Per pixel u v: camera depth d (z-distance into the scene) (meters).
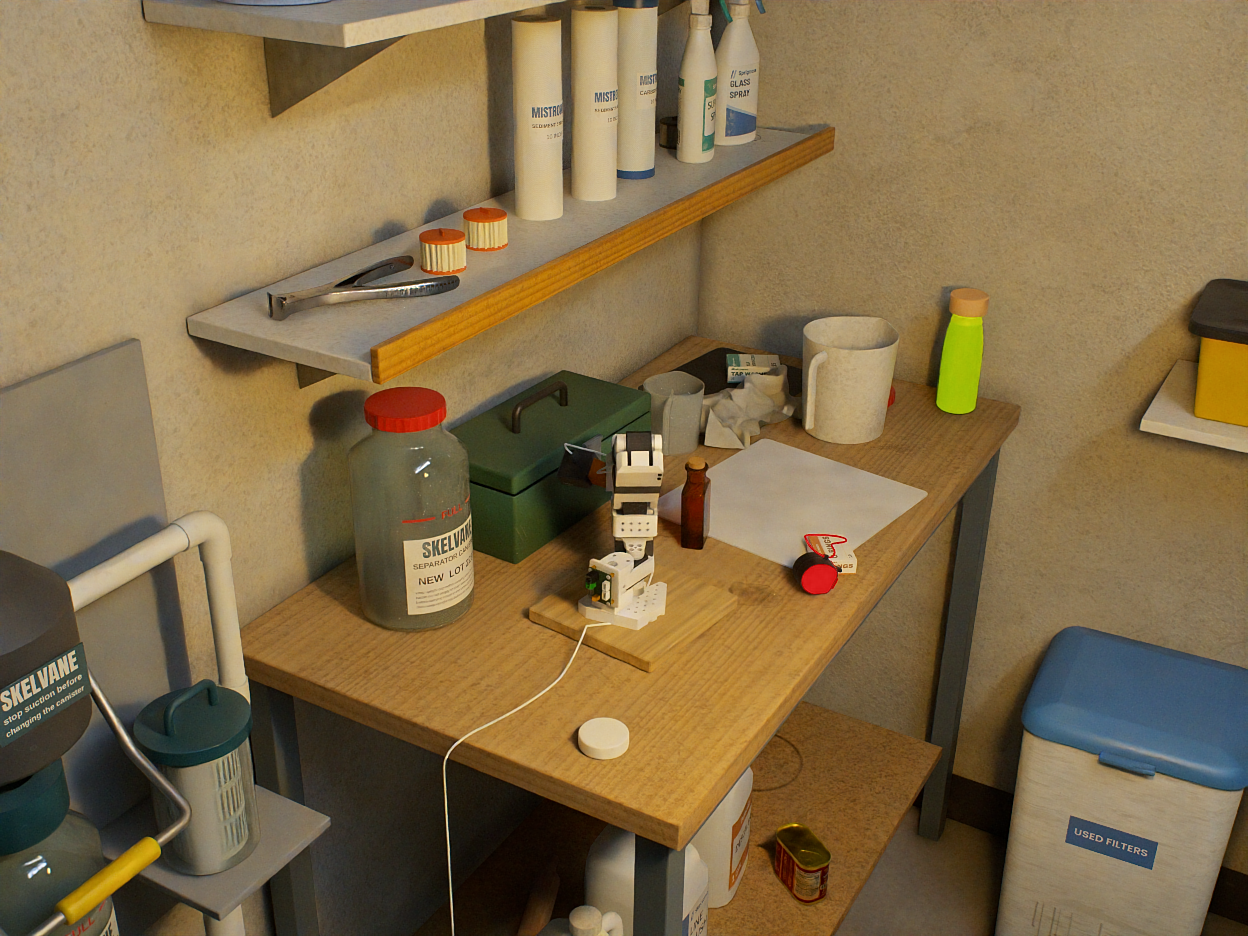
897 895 2.529
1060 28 2.065
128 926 1.596
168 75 1.373
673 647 1.610
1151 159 2.071
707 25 2.025
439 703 1.528
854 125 2.282
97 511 1.409
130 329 1.406
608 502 1.960
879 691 2.695
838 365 2.080
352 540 1.812
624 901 1.930
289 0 1.300
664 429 2.184
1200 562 2.272
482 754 1.464
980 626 2.526
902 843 2.653
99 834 1.512
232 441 1.573
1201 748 2.031
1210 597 2.286
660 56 2.222
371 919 2.074
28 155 1.257
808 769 2.502
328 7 1.300
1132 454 2.259
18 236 1.267
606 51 1.811
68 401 1.345
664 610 1.662
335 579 1.761
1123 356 2.205
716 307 2.548
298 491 1.694
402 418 1.548
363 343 1.405
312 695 1.573
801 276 2.436
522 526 1.786
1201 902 2.113
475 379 1.975
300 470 1.688
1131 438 2.250
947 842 2.657
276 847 1.497
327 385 1.695
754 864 2.280
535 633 1.656
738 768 1.467
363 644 1.630
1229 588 2.264
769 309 2.494
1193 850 2.071
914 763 2.522
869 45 2.219
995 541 2.444
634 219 1.818
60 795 1.229
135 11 1.321
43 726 1.143
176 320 1.457
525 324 2.057
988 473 2.307
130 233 1.378
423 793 2.119
